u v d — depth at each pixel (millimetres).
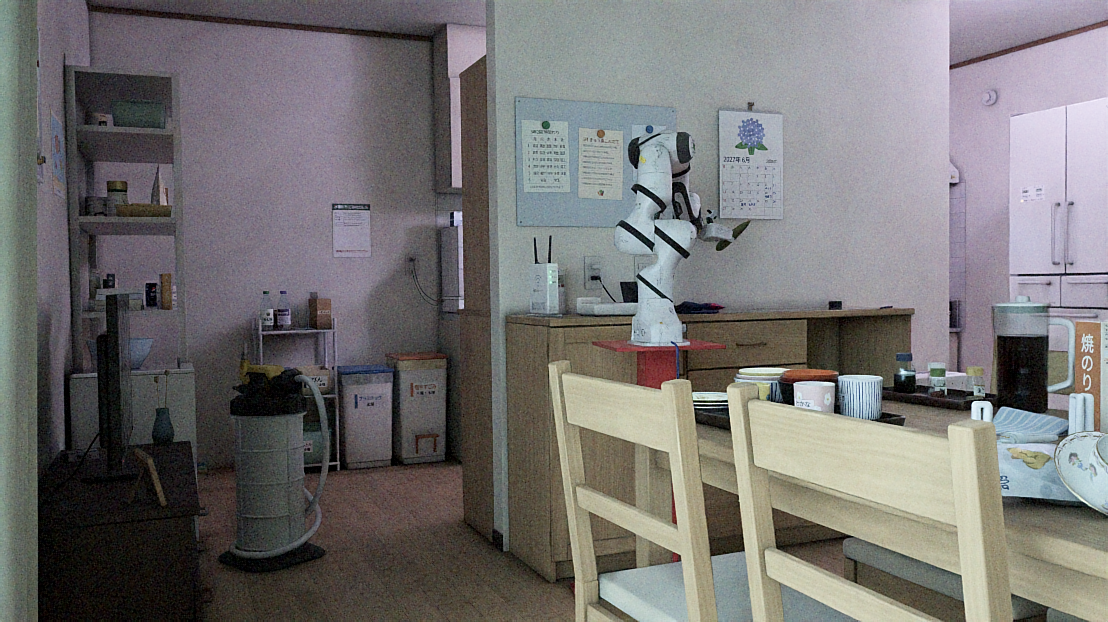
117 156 4387
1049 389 1857
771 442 1248
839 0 4082
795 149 4012
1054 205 5006
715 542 3443
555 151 3571
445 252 5626
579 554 1746
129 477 2646
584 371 3167
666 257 2823
